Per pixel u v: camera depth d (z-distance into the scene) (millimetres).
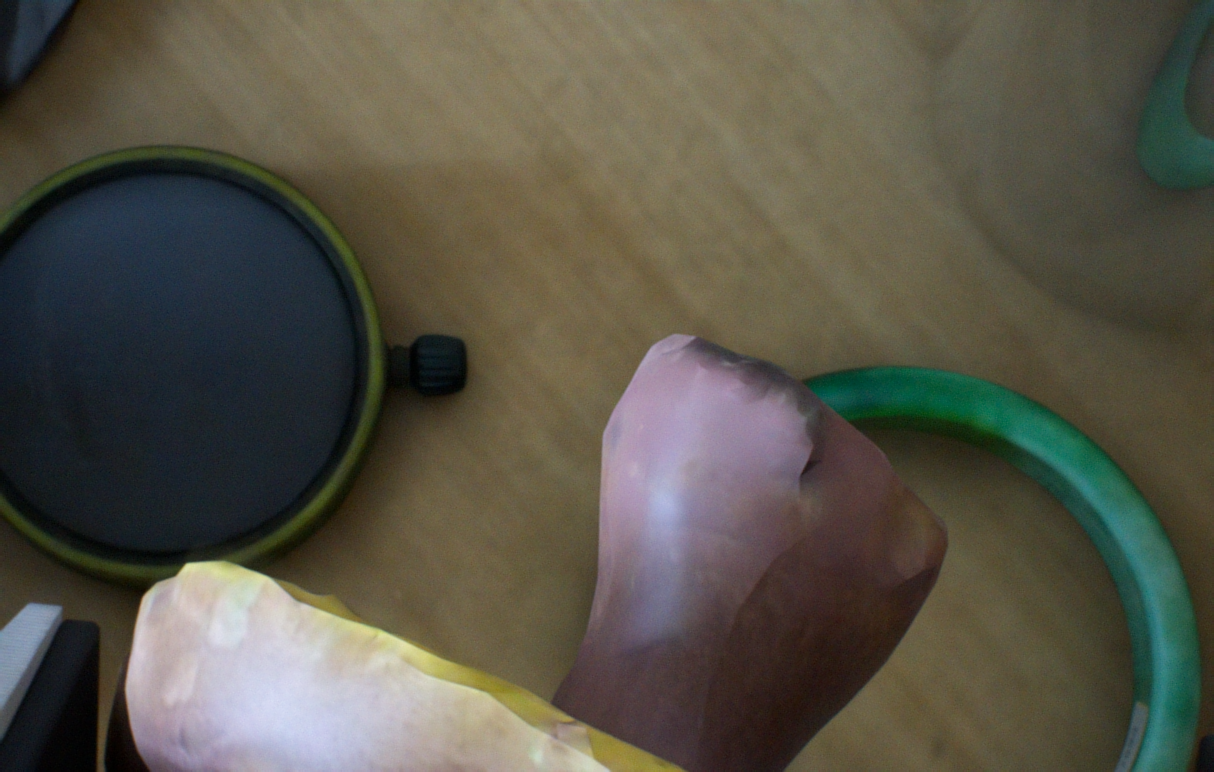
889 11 360
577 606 345
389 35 356
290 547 339
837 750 344
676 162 355
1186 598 338
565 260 352
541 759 117
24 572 342
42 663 143
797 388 142
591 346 351
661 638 143
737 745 142
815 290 353
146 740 130
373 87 355
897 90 359
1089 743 345
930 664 346
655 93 357
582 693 145
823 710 145
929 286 354
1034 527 350
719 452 141
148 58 354
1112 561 344
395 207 352
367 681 119
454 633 343
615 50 357
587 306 351
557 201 354
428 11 357
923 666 346
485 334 350
